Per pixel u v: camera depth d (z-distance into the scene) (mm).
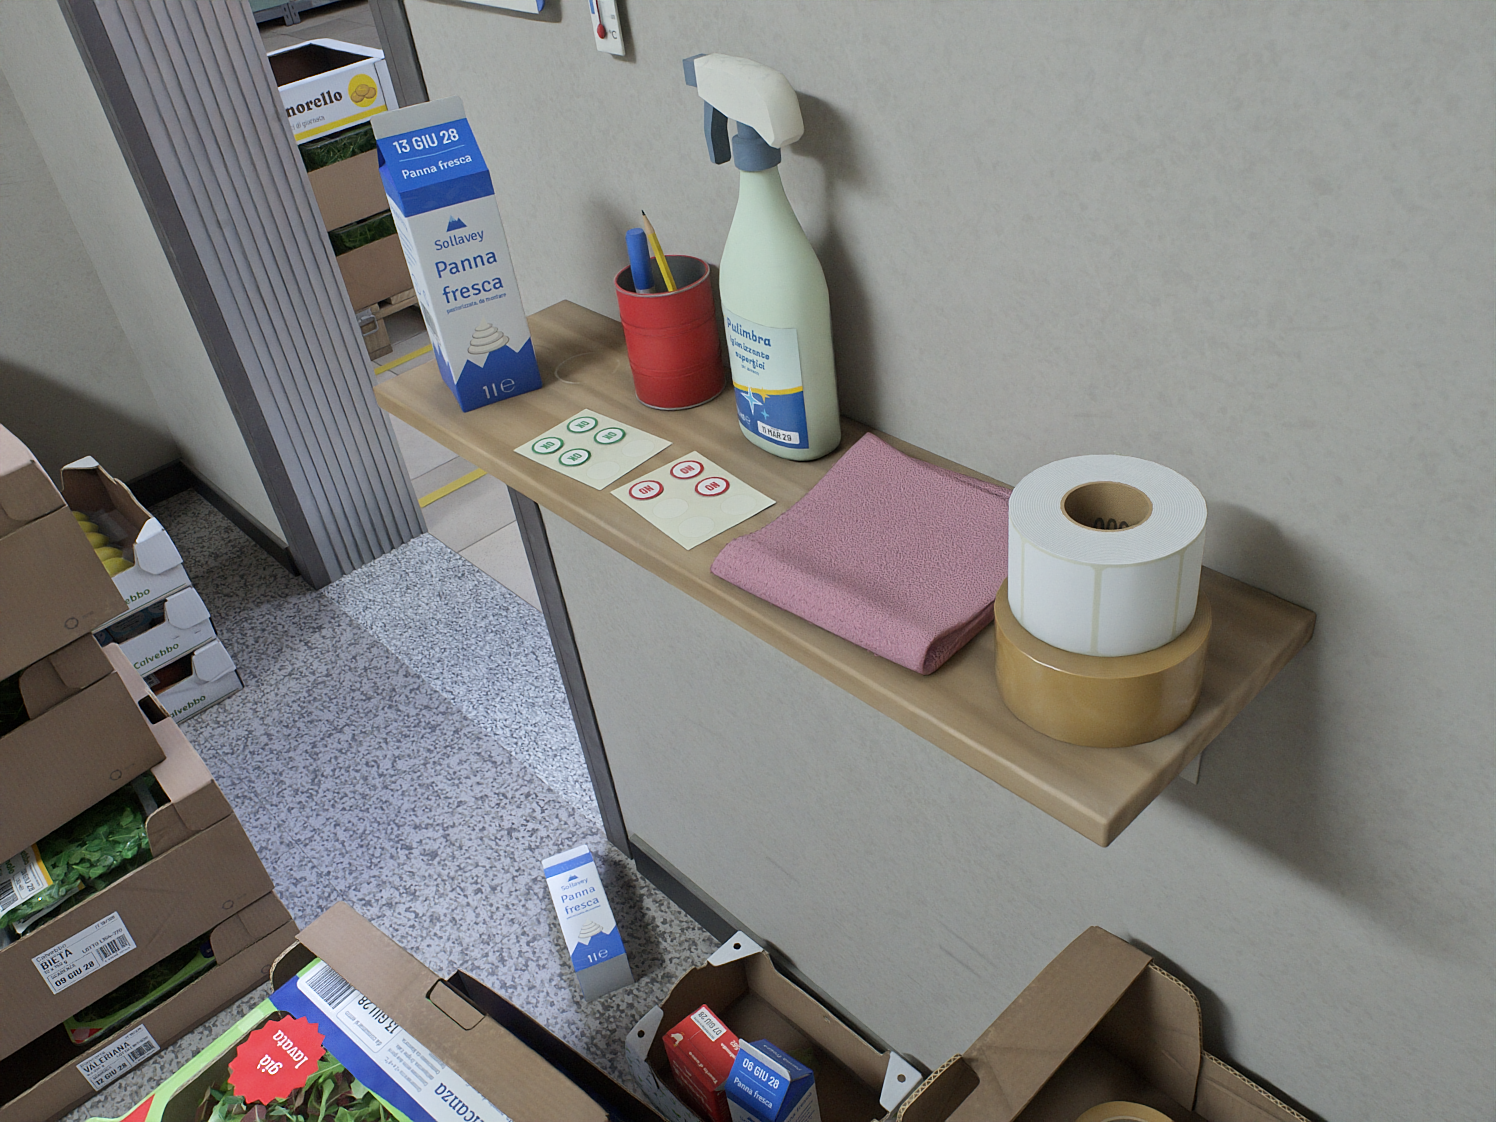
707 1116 1427
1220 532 739
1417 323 590
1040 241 732
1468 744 683
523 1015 1386
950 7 698
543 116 1057
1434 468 620
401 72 1190
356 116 3051
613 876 1827
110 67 1896
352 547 2509
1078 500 652
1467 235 554
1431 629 665
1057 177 701
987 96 709
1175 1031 964
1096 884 1008
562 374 1052
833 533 804
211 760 2123
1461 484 613
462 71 1118
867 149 798
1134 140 654
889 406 907
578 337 1106
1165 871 934
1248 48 586
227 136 2055
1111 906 1008
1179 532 608
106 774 1540
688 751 1499
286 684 2265
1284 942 874
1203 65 606
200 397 2441
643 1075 1476
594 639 1546
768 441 901
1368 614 690
